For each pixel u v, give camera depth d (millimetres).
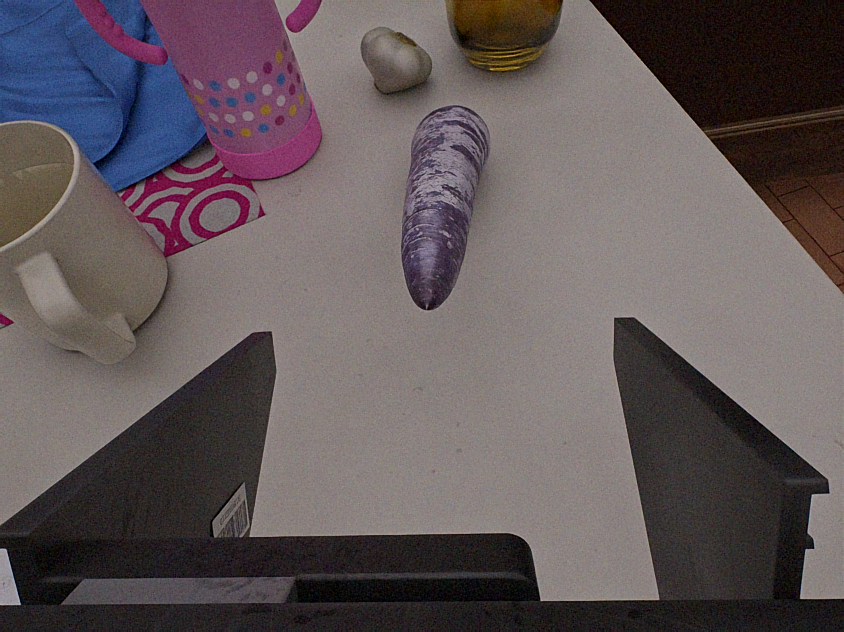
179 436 93
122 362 331
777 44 846
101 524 72
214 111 344
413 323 322
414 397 300
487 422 289
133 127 429
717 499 80
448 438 287
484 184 366
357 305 332
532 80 409
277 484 285
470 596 60
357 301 333
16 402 326
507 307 320
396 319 324
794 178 1114
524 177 365
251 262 357
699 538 87
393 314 326
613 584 247
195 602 57
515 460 278
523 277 328
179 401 96
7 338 349
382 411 298
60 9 522
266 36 322
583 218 344
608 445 276
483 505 269
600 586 247
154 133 423
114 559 65
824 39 846
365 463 285
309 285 343
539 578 251
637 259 326
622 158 364
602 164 363
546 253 335
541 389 294
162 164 402
